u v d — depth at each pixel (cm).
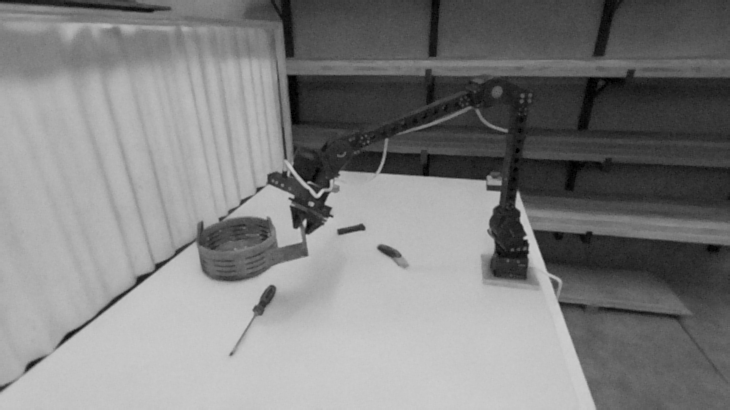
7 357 81.3
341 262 124.8
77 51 92.9
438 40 220.6
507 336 93.4
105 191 102.7
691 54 199.1
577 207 221.0
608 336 202.0
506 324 97.3
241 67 164.2
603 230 202.8
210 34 140.4
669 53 200.8
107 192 103.6
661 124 214.8
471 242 135.8
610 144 186.2
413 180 194.3
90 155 97.6
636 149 184.7
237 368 85.4
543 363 85.6
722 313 217.4
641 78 207.9
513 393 78.6
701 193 224.9
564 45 209.0
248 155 172.3
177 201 130.7
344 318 100.1
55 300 92.7
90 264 100.3
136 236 115.1
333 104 248.2
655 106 211.8
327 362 86.7
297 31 234.5
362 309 103.3
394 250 127.3
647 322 211.4
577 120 222.7
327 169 91.8
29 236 85.6
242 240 135.7
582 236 205.6
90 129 98.0
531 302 105.1
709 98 205.2
